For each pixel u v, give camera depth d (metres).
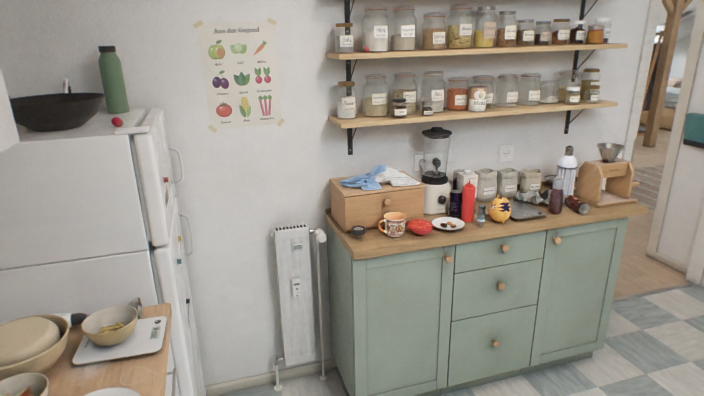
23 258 1.394
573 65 2.398
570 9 2.298
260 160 2.091
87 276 1.464
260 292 2.296
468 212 2.095
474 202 2.098
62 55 1.752
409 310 2.060
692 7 7.605
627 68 2.505
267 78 1.989
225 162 2.050
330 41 2.016
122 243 1.463
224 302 2.258
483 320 2.196
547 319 2.324
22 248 1.384
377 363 2.102
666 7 6.315
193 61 1.887
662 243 3.595
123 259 1.479
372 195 1.997
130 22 1.782
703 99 3.174
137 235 1.468
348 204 1.978
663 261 3.587
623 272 3.473
